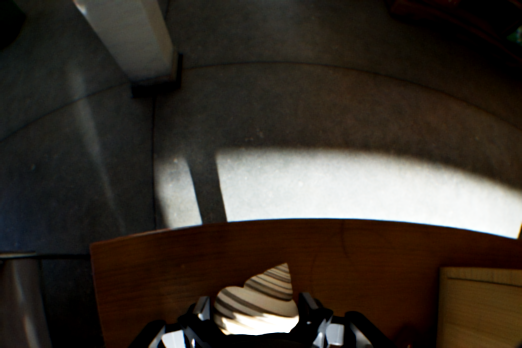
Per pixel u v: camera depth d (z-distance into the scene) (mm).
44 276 802
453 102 747
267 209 849
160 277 224
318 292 244
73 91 569
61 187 711
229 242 222
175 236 215
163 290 227
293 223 223
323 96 731
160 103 674
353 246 235
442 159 837
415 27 590
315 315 153
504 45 482
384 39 631
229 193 818
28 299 500
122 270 217
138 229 814
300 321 134
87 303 862
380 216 893
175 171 770
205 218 835
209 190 807
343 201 865
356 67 689
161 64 519
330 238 231
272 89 707
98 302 222
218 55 628
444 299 248
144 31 341
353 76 704
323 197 855
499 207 916
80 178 716
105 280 217
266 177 815
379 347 122
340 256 236
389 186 861
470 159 840
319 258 235
